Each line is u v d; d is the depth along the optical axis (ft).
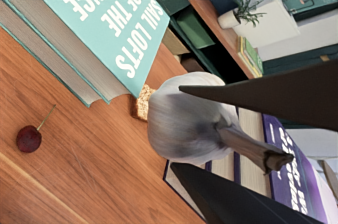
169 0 4.388
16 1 0.572
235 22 4.136
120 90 0.608
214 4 4.631
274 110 0.172
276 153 0.227
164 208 0.816
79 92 0.756
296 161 0.788
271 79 0.176
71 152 0.675
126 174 0.769
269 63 6.111
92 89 0.707
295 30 4.278
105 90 0.639
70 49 0.600
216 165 0.755
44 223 0.556
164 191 0.849
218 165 0.749
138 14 0.710
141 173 0.813
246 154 0.265
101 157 0.734
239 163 0.701
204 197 0.251
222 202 0.245
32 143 0.550
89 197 0.655
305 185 0.749
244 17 4.004
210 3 4.580
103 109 0.819
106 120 0.808
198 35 4.760
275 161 0.224
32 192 0.566
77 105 0.755
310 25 5.037
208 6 4.409
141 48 0.645
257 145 0.242
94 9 0.579
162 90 0.373
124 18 0.651
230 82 5.381
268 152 0.230
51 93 0.711
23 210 0.539
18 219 0.526
